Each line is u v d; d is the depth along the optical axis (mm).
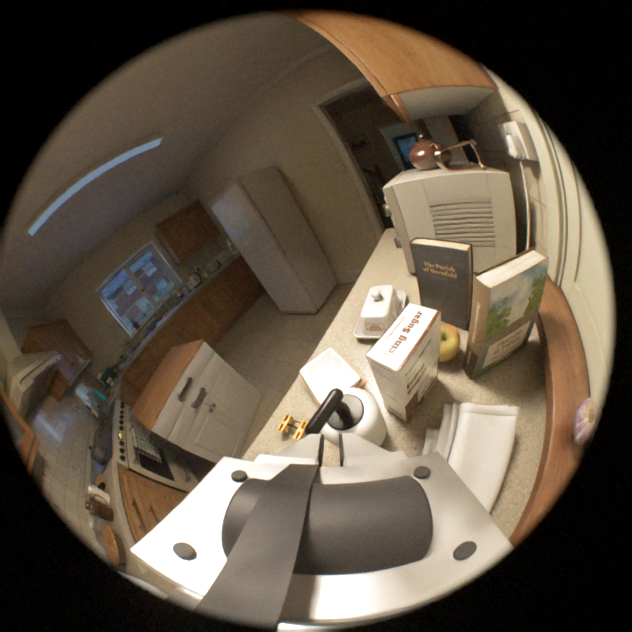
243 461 63
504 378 201
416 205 375
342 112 2242
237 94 880
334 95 842
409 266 513
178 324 2477
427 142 335
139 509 365
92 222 1155
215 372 1364
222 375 1411
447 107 208
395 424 273
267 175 1631
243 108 1174
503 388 193
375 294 424
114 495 300
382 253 732
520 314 157
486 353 204
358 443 93
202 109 874
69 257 1122
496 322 168
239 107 1141
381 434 235
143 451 861
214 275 2824
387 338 218
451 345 265
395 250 701
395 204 405
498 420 133
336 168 1463
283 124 1267
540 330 152
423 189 333
